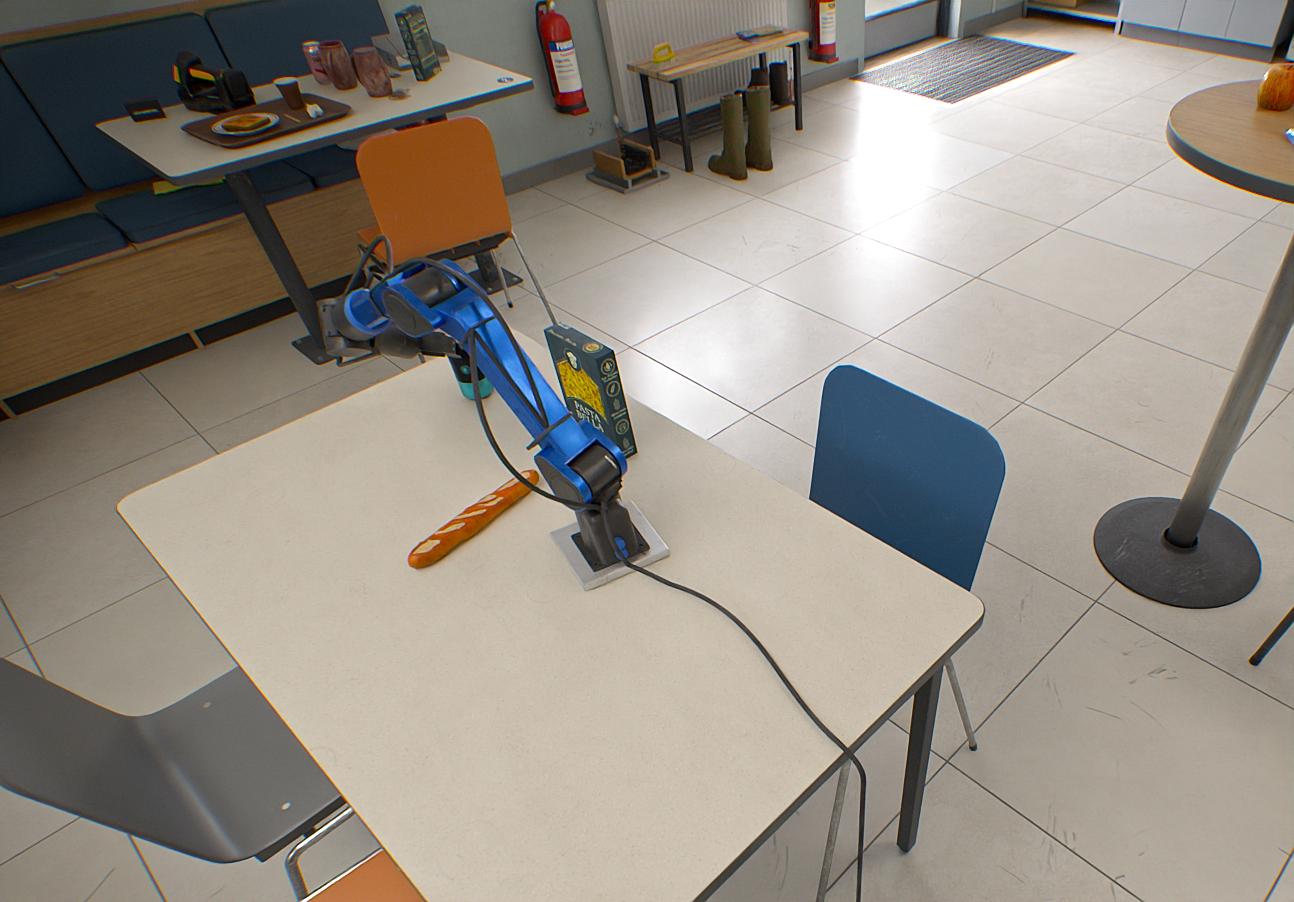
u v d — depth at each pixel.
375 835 0.885
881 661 1.040
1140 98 4.884
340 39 3.166
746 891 1.595
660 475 1.306
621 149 4.142
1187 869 1.612
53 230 2.691
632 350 2.994
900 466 1.405
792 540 1.197
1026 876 1.608
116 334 2.813
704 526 1.221
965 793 1.735
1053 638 2.024
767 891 1.594
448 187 2.404
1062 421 2.651
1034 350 2.952
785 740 0.961
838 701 0.998
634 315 3.172
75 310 2.702
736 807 0.902
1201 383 2.789
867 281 3.336
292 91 2.554
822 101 4.939
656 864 0.858
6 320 2.591
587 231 3.709
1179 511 2.121
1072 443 2.570
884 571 1.151
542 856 0.866
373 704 1.005
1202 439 2.573
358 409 1.446
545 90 3.897
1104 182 4.010
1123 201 3.850
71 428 2.702
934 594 1.119
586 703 1.002
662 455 1.342
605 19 3.868
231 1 2.916
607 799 0.911
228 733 1.335
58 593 2.180
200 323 2.978
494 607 1.114
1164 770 1.765
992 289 3.274
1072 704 1.888
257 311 3.127
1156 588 2.112
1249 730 1.832
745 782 0.923
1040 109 4.774
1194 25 5.433
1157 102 4.829
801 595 1.121
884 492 1.456
